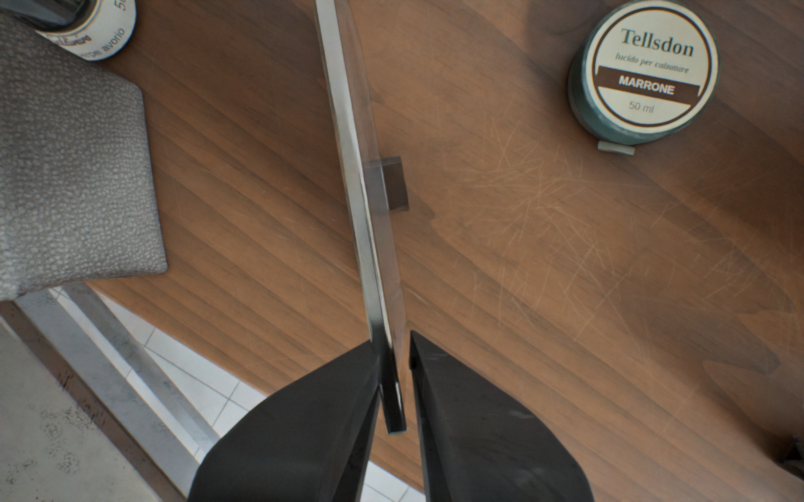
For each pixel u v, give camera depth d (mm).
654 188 230
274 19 231
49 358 278
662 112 202
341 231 237
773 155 227
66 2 193
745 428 236
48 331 293
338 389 82
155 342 1126
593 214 232
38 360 271
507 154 231
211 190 238
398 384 106
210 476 55
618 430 239
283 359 243
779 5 222
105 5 211
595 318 235
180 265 242
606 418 239
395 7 229
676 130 203
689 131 227
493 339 238
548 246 234
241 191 238
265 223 238
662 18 200
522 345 238
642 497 241
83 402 276
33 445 273
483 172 232
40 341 281
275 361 243
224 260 241
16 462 274
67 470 273
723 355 234
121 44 228
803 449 227
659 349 235
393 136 233
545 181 232
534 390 239
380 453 245
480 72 229
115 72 236
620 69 202
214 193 238
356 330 241
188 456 319
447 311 238
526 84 229
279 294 241
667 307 234
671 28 200
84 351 307
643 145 229
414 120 232
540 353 238
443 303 238
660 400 237
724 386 235
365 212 103
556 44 227
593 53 202
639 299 234
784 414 235
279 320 242
